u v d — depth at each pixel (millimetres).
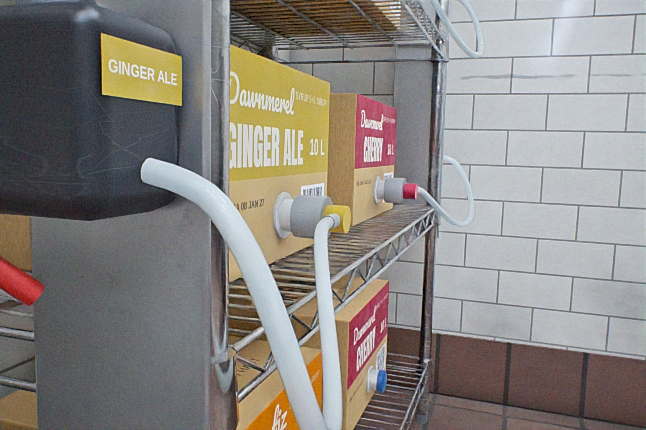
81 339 293
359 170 806
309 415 224
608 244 1177
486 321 1276
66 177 206
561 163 1191
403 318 1339
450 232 1282
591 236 1186
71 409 301
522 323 1250
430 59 1105
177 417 278
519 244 1235
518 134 1213
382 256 1340
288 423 594
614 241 1173
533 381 1248
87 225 285
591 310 1201
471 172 1253
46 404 306
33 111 207
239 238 216
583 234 1191
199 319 268
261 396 557
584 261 1196
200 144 259
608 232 1175
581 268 1199
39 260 297
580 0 1148
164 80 239
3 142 214
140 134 227
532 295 1237
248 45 1132
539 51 1183
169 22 257
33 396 543
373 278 620
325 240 441
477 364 1284
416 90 1139
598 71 1151
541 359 1237
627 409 1190
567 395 1227
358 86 1317
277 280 1043
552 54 1175
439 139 1110
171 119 247
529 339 1249
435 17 1095
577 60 1161
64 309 295
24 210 218
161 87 238
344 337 813
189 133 260
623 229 1165
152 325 278
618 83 1141
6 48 209
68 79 202
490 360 1274
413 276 1320
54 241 293
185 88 258
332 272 1386
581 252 1196
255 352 675
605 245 1179
